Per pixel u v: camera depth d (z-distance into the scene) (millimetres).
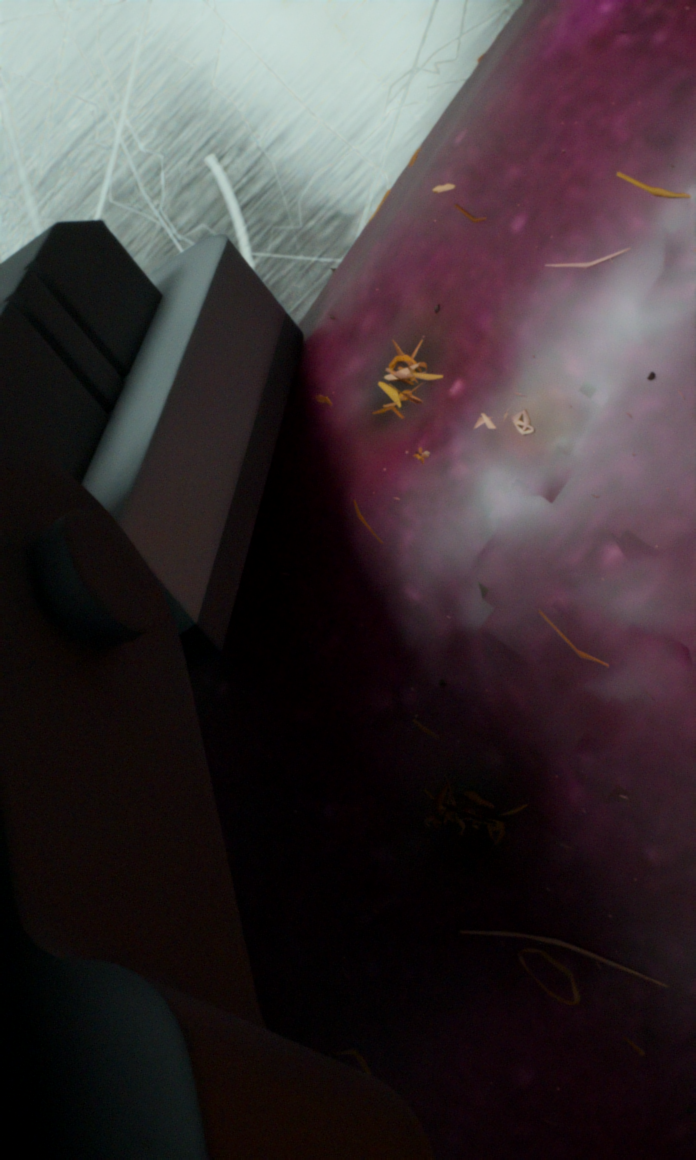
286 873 104
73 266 103
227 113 148
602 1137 105
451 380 102
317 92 147
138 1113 56
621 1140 105
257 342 107
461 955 102
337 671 103
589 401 98
